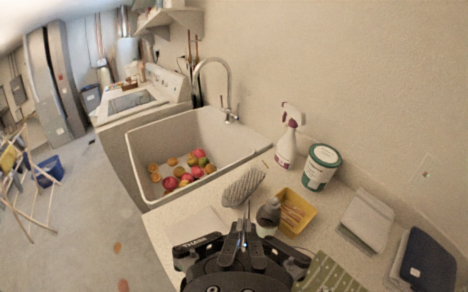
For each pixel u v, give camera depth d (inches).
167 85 44.30
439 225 5.97
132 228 45.55
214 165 38.57
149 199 22.49
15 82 43.93
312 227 14.49
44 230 32.16
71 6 41.27
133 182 41.54
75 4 41.95
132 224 46.84
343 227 12.58
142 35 64.82
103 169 67.92
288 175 21.03
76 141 88.22
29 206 37.09
